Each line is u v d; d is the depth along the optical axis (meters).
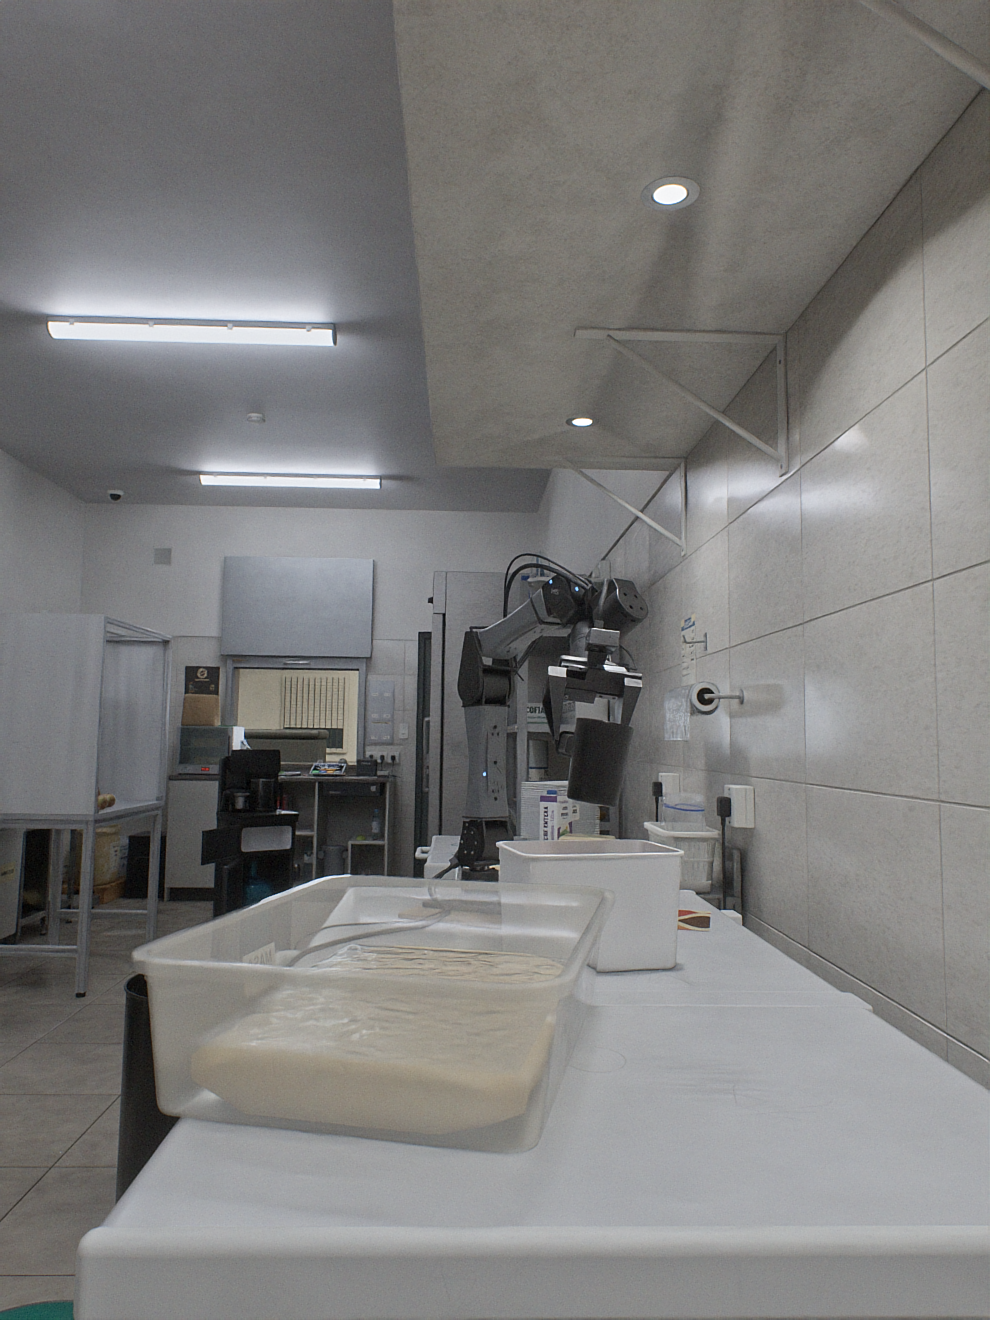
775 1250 0.556
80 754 4.282
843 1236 0.562
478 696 1.554
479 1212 0.583
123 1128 2.101
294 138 2.849
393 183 3.073
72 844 5.871
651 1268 0.552
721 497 2.173
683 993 1.095
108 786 5.210
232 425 5.504
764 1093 0.787
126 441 5.835
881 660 1.329
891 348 1.315
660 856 1.204
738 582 2.027
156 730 5.240
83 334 4.105
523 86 1.099
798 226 1.389
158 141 2.873
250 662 7.326
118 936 5.472
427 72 1.078
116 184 3.101
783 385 1.742
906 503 1.262
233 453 6.052
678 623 2.585
